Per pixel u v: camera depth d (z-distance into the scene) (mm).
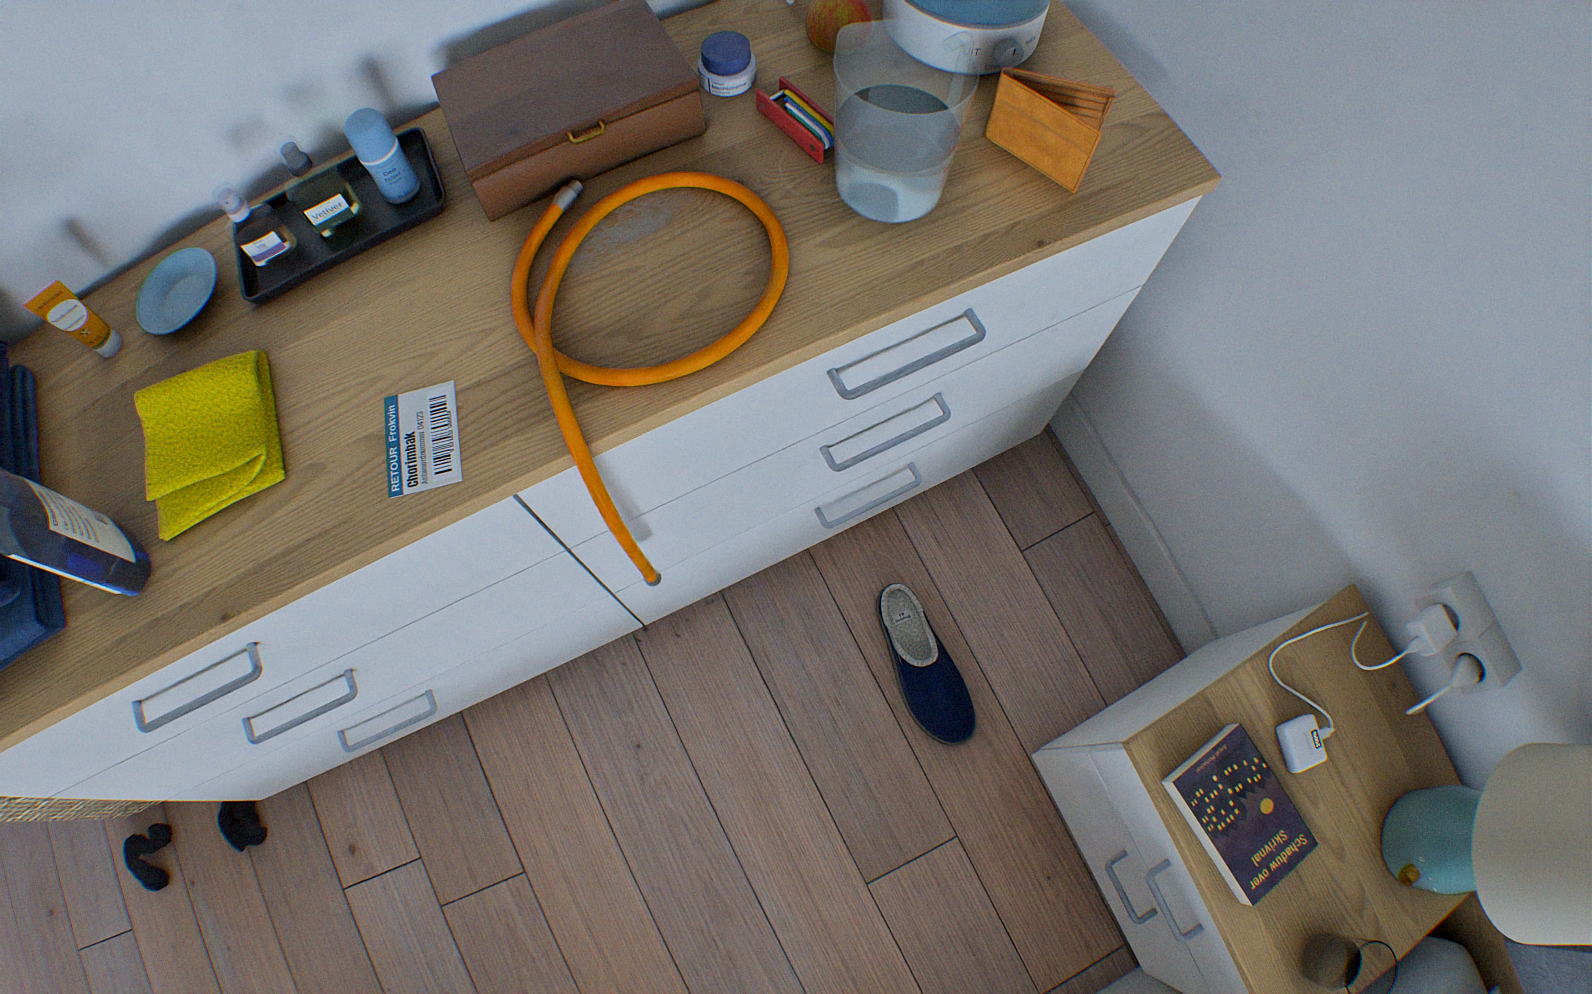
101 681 614
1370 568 889
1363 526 877
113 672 617
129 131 653
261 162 780
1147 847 911
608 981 1241
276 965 1235
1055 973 1227
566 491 752
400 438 687
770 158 783
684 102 743
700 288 732
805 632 1443
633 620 1294
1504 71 483
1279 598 1098
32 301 627
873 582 1470
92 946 1226
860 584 1470
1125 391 1285
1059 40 844
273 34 660
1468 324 629
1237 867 764
